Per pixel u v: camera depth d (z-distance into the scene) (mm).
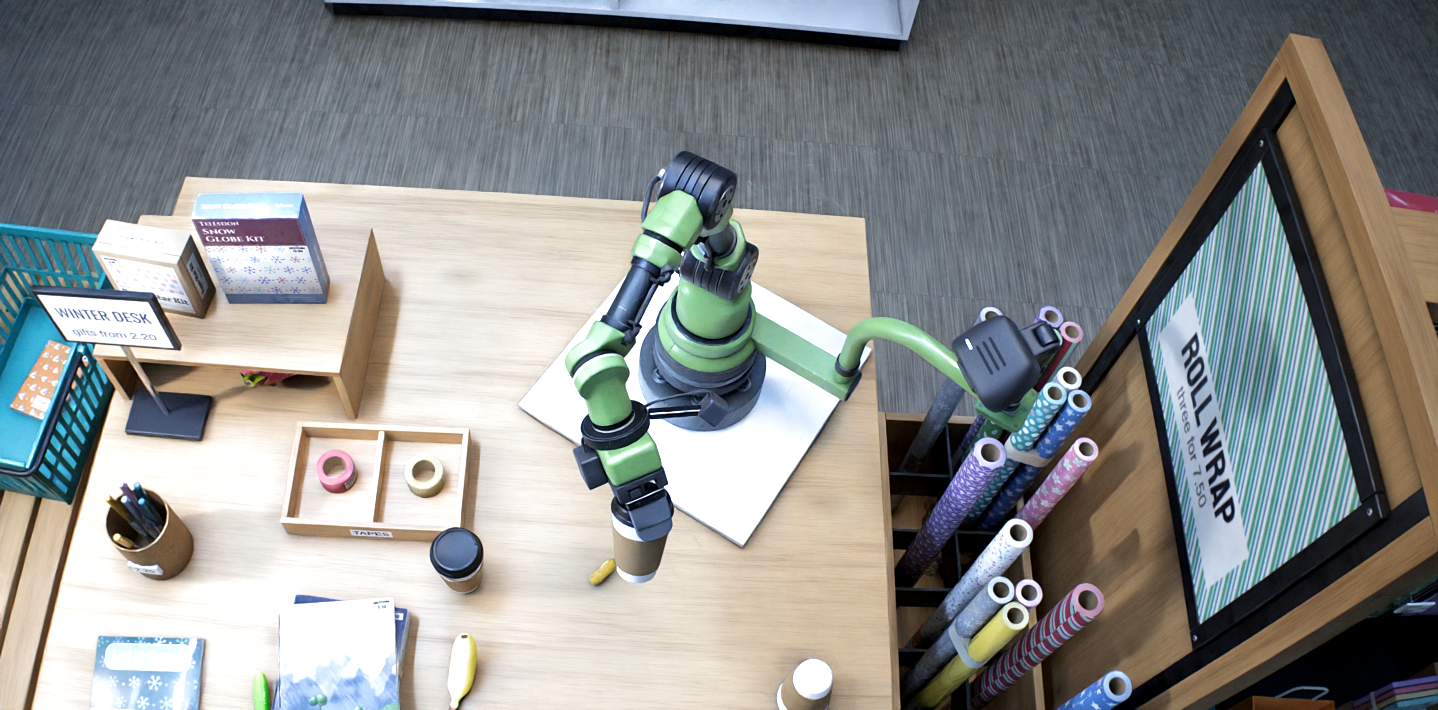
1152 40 3256
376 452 1479
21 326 1900
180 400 1520
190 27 2966
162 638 1340
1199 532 1337
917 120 2970
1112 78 3141
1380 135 3153
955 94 3037
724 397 1545
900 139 2926
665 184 1103
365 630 1338
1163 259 1505
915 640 1848
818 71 3037
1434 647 2076
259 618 1378
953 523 1666
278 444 1512
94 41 2918
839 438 1590
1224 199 1324
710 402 1124
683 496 1510
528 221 1750
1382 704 1781
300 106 2830
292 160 2732
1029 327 1140
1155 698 1410
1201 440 1354
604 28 3061
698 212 1097
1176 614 1402
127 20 2969
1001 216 2816
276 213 1329
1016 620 1417
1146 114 3074
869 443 1590
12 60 2863
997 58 3134
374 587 1417
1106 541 1655
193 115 2791
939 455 2023
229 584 1398
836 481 1554
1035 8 3275
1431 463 900
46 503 1732
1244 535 1225
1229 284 1307
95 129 2744
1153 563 1487
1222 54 3262
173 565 1375
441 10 3016
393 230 1721
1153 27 3291
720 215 1129
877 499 1544
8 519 1708
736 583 1463
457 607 1413
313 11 3025
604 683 1377
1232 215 1306
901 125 2954
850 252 1768
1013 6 3269
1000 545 1469
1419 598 1734
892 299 2649
